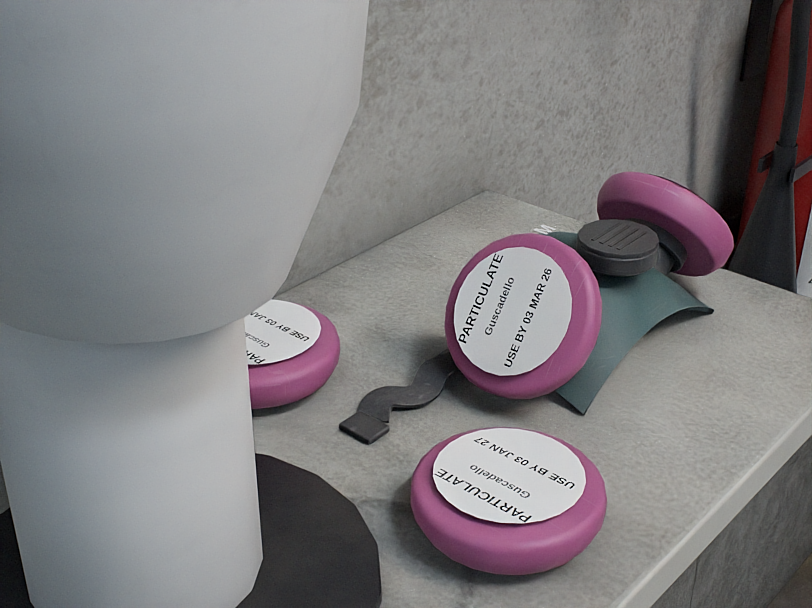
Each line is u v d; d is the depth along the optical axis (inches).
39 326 13.02
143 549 15.45
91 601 15.85
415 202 28.73
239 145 11.26
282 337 21.93
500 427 19.69
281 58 11.08
